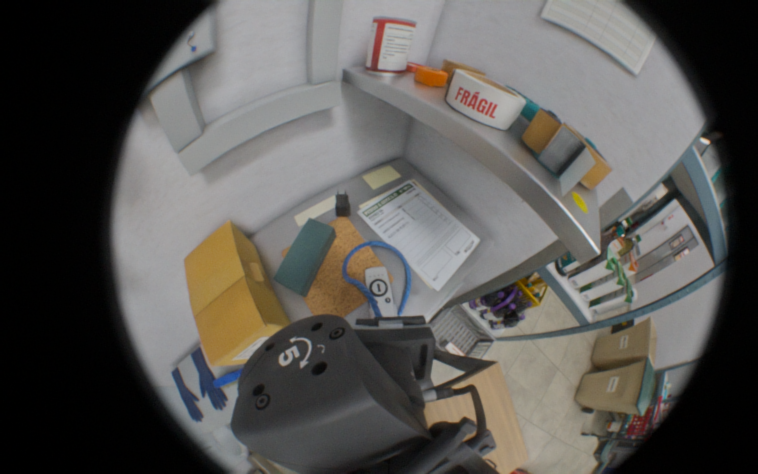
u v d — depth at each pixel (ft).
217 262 0.676
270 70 0.520
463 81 0.523
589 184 0.590
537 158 0.575
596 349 3.970
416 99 0.631
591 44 0.324
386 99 0.738
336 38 0.556
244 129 0.567
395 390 0.202
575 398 2.945
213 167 0.617
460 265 1.543
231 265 0.706
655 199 9.776
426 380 0.512
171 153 0.284
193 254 0.607
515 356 3.789
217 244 0.722
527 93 0.869
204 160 0.454
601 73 0.411
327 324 0.220
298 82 0.718
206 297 0.544
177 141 0.253
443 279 1.437
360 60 0.868
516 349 3.902
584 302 1.641
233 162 0.735
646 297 4.635
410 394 0.300
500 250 1.871
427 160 1.956
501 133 0.614
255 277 0.842
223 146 0.517
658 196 9.220
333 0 0.325
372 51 0.643
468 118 0.607
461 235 1.701
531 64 0.708
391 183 1.850
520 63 0.752
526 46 0.634
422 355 0.537
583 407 2.725
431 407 0.812
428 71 0.707
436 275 1.442
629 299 1.059
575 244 0.474
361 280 1.281
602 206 0.858
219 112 0.446
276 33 0.354
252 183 0.969
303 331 0.211
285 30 0.374
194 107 0.257
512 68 0.816
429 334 0.495
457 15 0.715
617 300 1.209
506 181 0.575
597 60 0.373
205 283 0.577
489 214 1.742
